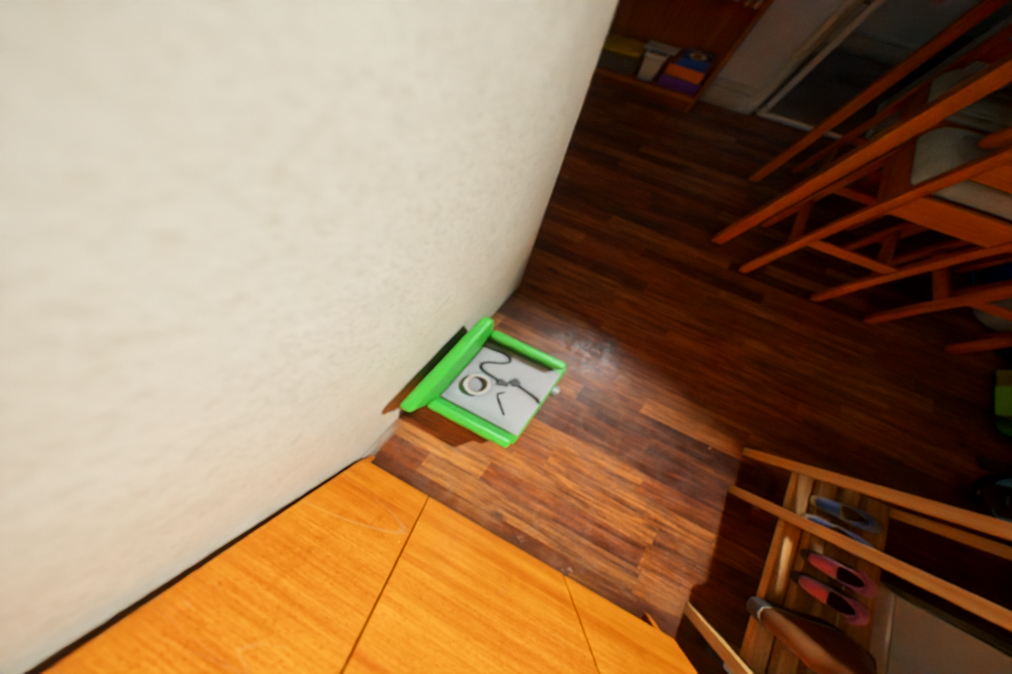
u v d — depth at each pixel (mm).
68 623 193
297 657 247
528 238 546
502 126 210
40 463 109
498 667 323
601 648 427
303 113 101
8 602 141
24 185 65
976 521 393
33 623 165
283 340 174
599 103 1398
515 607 424
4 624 148
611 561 641
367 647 280
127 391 117
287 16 81
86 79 63
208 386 151
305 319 177
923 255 926
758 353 879
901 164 693
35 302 79
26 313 79
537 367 677
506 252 480
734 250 1049
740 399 815
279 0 78
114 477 141
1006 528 371
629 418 775
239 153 94
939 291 821
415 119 142
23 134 61
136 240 88
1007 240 608
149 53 67
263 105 90
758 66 1263
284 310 158
